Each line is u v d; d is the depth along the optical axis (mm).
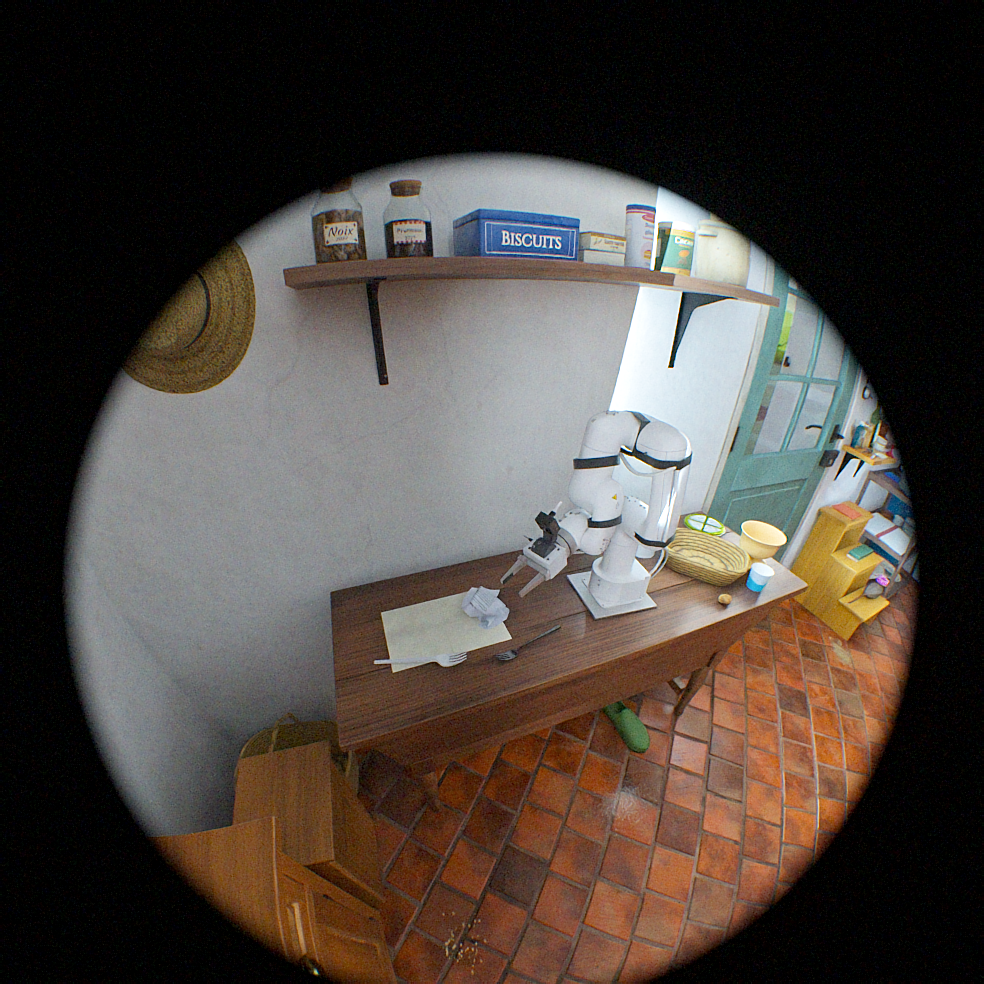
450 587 1076
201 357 679
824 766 1371
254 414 801
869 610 1816
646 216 684
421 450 998
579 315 917
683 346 1066
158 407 709
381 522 1083
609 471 753
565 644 906
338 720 750
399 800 1354
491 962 960
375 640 920
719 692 1700
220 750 1326
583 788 1390
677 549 1198
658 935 989
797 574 2148
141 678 972
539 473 1171
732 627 1128
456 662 853
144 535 853
